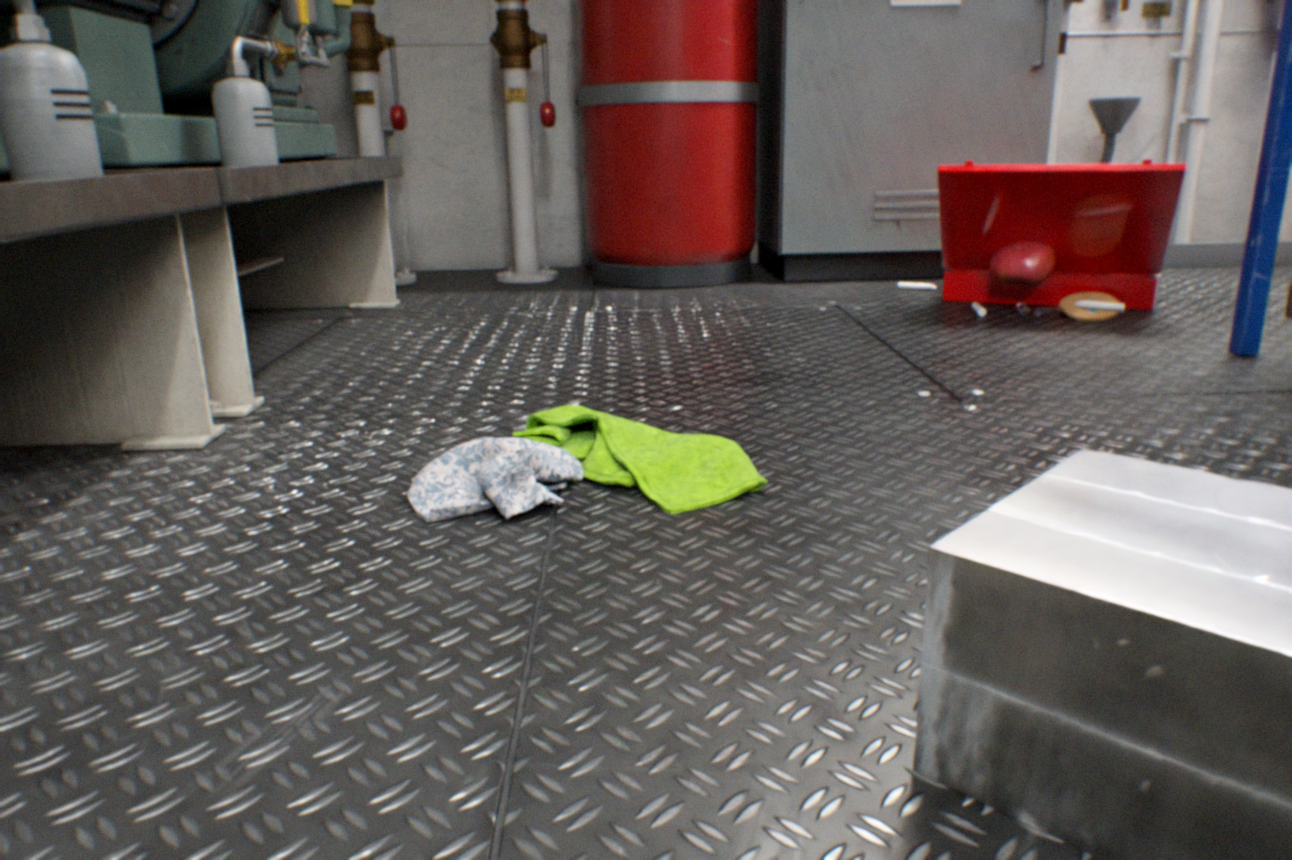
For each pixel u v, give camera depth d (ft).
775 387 4.182
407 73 7.822
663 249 6.893
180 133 4.009
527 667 2.029
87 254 3.358
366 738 1.764
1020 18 6.619
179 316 3.432
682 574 2.402
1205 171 8.256
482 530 2.702
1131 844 1.391
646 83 6.563
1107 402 3.844
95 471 3.268
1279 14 7.897
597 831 1.513
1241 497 1.686
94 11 4.203
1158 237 5.435
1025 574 1.415
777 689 1.893
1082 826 1.440
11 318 3.415
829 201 6.946
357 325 5.831
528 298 6.705
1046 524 1.591
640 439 3.273
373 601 2.294
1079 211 5.426
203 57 4.721
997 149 6.874
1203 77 7.740
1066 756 1.432
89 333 3.440
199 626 2.191
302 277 6.413
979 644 1.495
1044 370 4.379
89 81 3.856
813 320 5.689
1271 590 1.350
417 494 2.886
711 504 2.851
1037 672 1.436
